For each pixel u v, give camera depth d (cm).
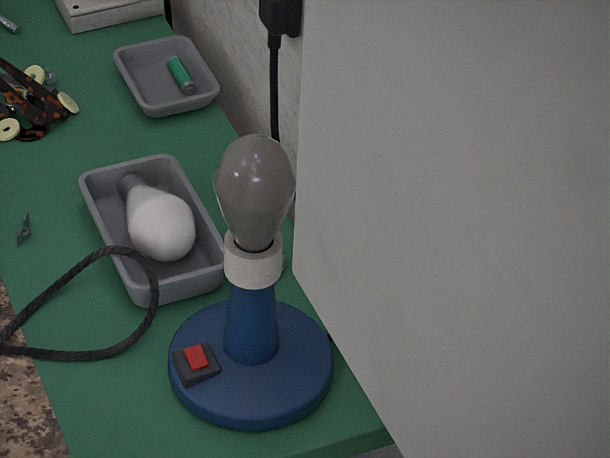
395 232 60.7
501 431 55.5
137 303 116.8
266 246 102.8
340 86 62.5
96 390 111.0
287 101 129.3
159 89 139.4
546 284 49.2
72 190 128.3
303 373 110.1
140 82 140.2
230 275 104.3
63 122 135.5
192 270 120.9
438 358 59.6
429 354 60.4
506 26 47.4
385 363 65.5
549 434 51.6
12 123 133.8
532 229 49.2
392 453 125.7
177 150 133.0
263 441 107.9
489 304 53.8
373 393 68.0
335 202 66.6
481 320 54.8
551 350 50.0
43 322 116.2
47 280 119.8
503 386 54.3
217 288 119.8
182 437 107.9
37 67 139.0
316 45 64.0
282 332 112.5
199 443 107.5
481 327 54.9
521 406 53.3
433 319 59.1
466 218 53.9
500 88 48.9
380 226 62.1
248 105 140.1
